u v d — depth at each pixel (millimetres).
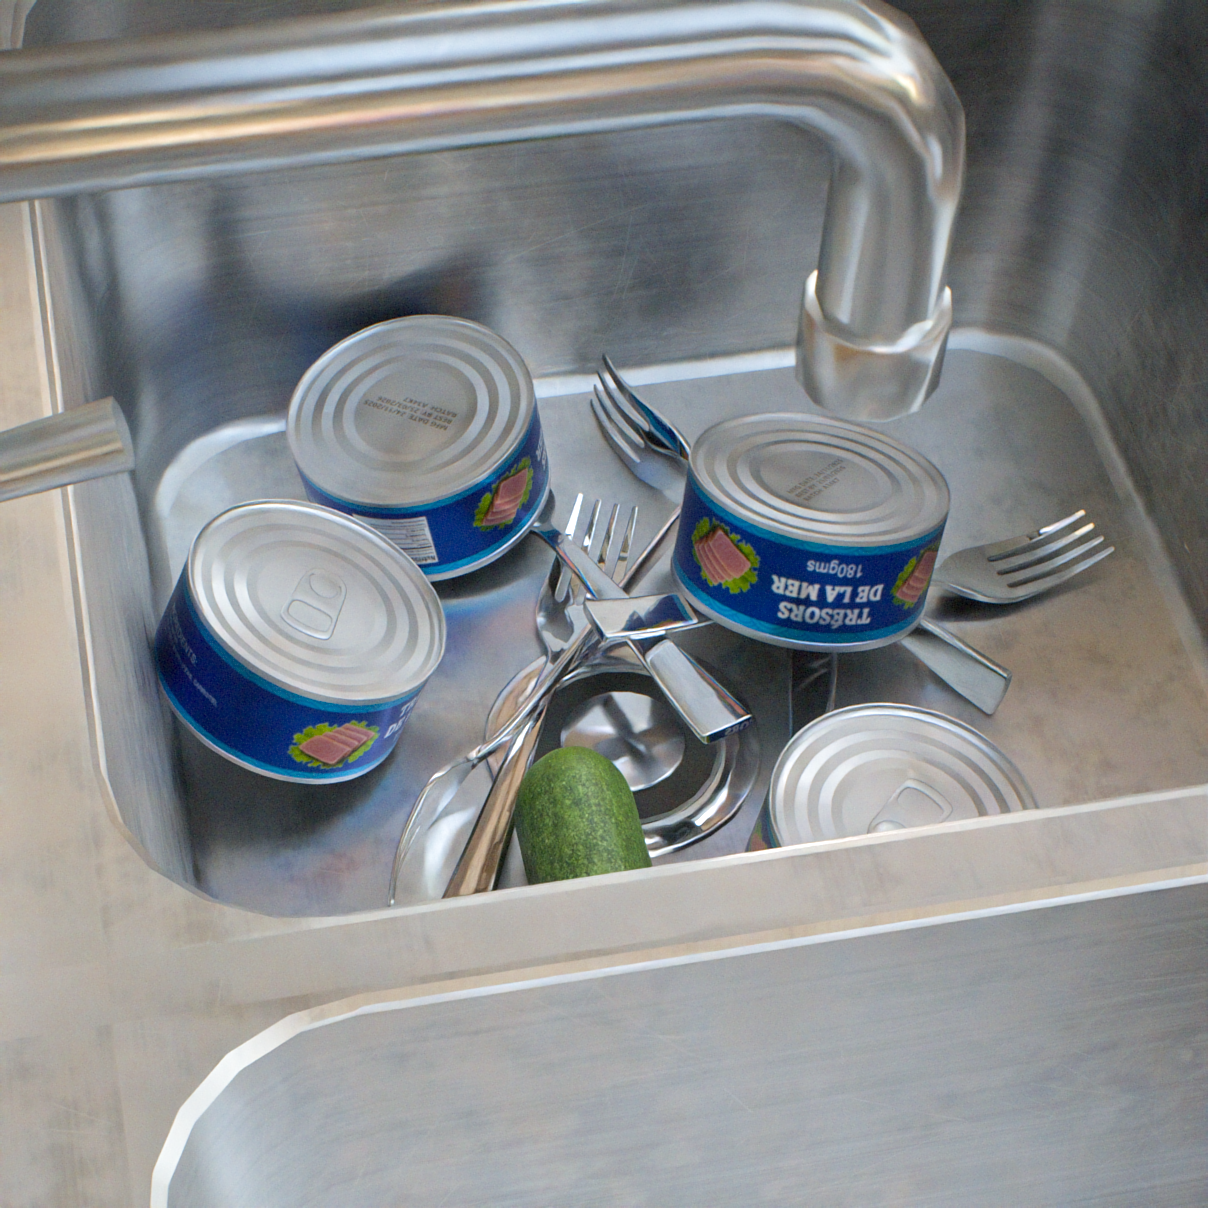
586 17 330
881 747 734
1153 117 795
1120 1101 597
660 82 334
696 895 520
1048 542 838
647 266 844
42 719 544
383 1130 544
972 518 844
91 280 764
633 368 878
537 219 819
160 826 658
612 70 332
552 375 874
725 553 751
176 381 834
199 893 521
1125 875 525
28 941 512
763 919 517
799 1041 548
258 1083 508
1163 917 536
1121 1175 628
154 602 806
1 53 324
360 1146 546
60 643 557
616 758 780
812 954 521
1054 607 822
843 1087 567
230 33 327
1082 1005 559
